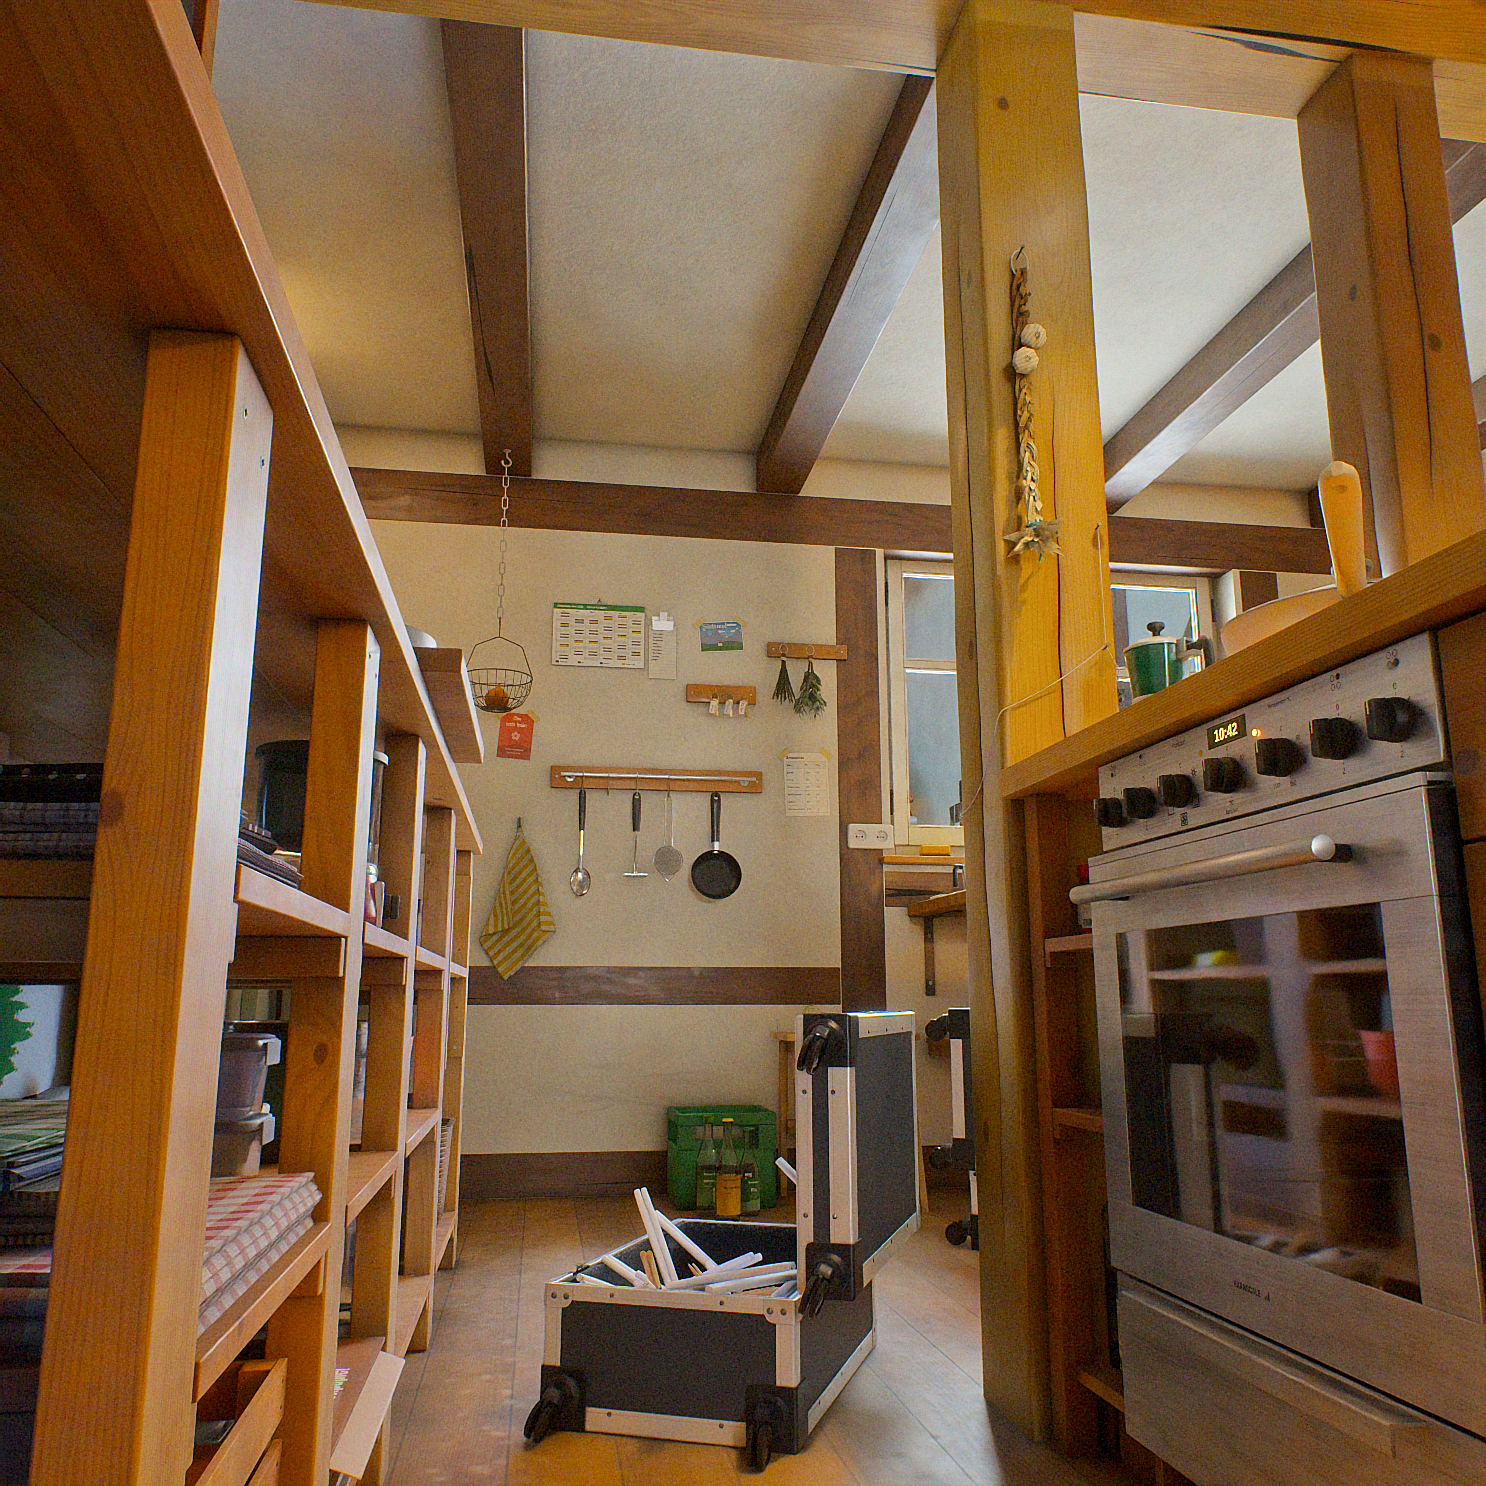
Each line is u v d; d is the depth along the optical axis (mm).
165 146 512
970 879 1955
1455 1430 901
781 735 4101
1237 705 1243
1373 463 2134
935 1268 2715
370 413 3991
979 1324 2243
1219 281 3261
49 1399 543
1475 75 2289
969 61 2092
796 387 3600
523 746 3957
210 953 636
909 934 4034
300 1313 1022
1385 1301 969
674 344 3573
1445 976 919
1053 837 1754
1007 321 1982
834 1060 1676
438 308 3387
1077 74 2286
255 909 757
